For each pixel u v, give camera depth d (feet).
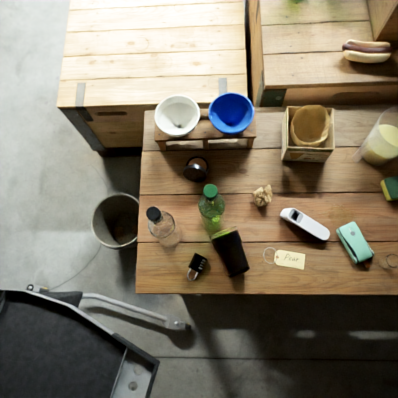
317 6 3.909
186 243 3.475
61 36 7.567
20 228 6.413
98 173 6.609
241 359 5.544
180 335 5.708
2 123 7.062
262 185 3.586
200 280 3.366
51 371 3.464
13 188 6.646
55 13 7.755
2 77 7.375
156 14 5.245
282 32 3.846
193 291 3.342
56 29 7.629
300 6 3.925
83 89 4.950
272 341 5.586
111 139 5.918
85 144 6.799
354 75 3.636
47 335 3.562
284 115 3.599
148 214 2.601
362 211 3.441
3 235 6.399
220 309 5.776
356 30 3.786
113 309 5.897
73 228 6.342
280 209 3.504
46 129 6.952
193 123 3.439
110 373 3.421
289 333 5.601
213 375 5.509
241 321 5.702
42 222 6.416
